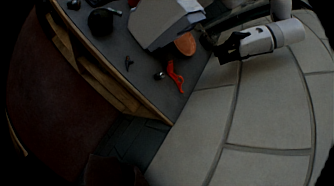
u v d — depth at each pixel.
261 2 0.888
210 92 0.418
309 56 0.158
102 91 0.937
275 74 0.250
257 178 0.137
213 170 0.214
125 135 0.664
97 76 0.614
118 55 0.300
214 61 0.574
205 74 0.542
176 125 0.415
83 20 0.222
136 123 0.680
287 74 0.215
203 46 0.604
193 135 0.327
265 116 0.209
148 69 0.364
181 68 0.466
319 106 0.095
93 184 0.140
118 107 1.027
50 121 0.646
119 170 0.237
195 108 0.412
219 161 0.218
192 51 0.502
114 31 0.290
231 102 0.315
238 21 1.185
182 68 0.470
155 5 0.213
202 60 0.578
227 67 0.453
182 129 0.378
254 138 0.197
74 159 0.749
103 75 0.640
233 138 0.235
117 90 0.696
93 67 0.598
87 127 0.896
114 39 0.291
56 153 0.630
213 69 0.523
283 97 0.195
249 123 0.230
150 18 0.249
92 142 0.907
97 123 0.967
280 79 0.228
